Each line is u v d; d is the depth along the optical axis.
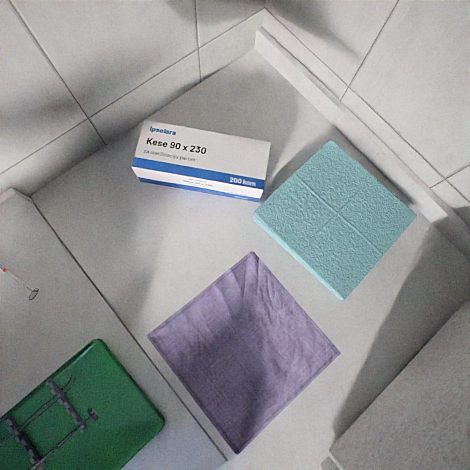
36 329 0.527
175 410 0.507
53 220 0.577
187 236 0.584
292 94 0.677
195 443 0.497
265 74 0.687
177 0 0.473
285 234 0.564
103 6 0.405
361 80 0.552
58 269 0.555
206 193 0.607
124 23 0.444
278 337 0.545
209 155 0.555
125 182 0.604
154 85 0.585
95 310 0.541
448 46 0.408
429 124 0.502
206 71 0.658
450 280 0.589
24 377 0.507
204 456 0.493
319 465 0.498
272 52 0.664
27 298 0.540
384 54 0.486
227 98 0.665
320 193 0.588
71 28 0.399
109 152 0.619
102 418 0.495
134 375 0.518
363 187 0.595
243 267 0.573
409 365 0.523
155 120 0.643
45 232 0.571
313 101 0.662
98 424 0.493
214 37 0.592
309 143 0.648
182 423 0.503
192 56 0.593
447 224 0.585
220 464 0.491
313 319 0.557
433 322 0.567
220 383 0.521
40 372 0.511
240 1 0.564
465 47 0.394
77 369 0.511
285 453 0.500
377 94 0.545
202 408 0.509
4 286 0.542
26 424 0.473
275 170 0.628
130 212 0.589
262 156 0.561
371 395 0.529
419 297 0.577
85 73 0.465
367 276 0.582
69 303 0.541
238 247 0.583
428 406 0.414
